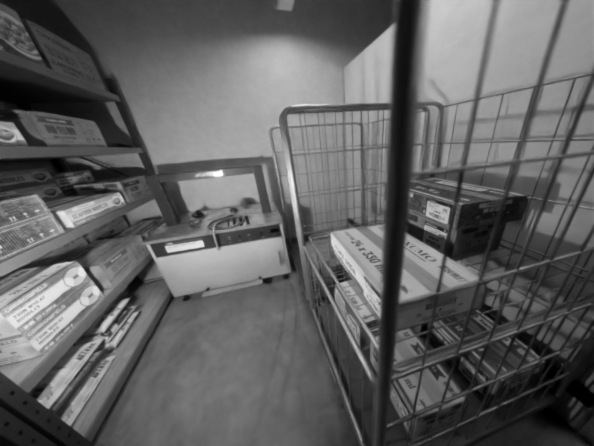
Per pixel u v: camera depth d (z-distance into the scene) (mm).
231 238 1440
